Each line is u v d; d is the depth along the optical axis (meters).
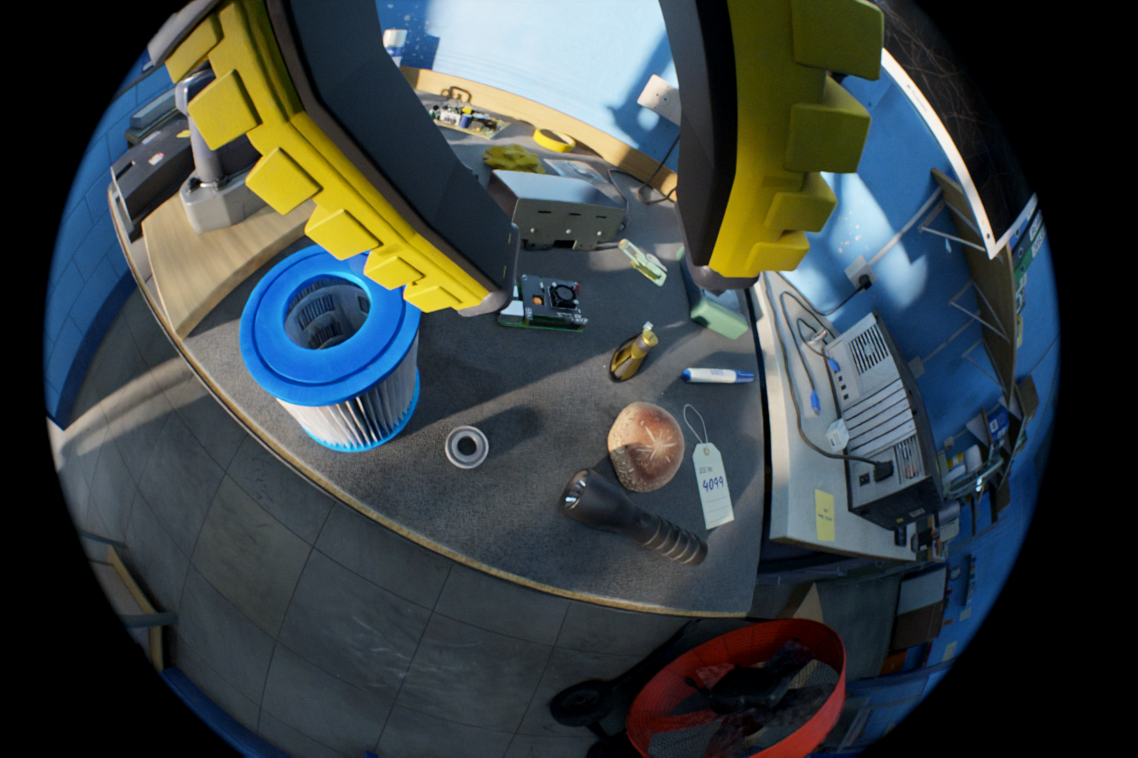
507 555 0.190
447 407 0.232
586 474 0.224
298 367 0.115
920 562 0.518
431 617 0.657
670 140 0.572
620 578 0.205
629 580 0.206
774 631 0.592
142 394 0.454
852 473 0.352
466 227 0.051
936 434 0.749
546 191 0.332
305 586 0.547
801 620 0.512
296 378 0.112
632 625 0.818
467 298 0.060
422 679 0.520
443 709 0.469
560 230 0.354
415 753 0.302
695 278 0.050
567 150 0.571
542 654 0.686
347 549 0.672
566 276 0.358
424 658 0.568
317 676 0.375
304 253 0.144
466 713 0.482
